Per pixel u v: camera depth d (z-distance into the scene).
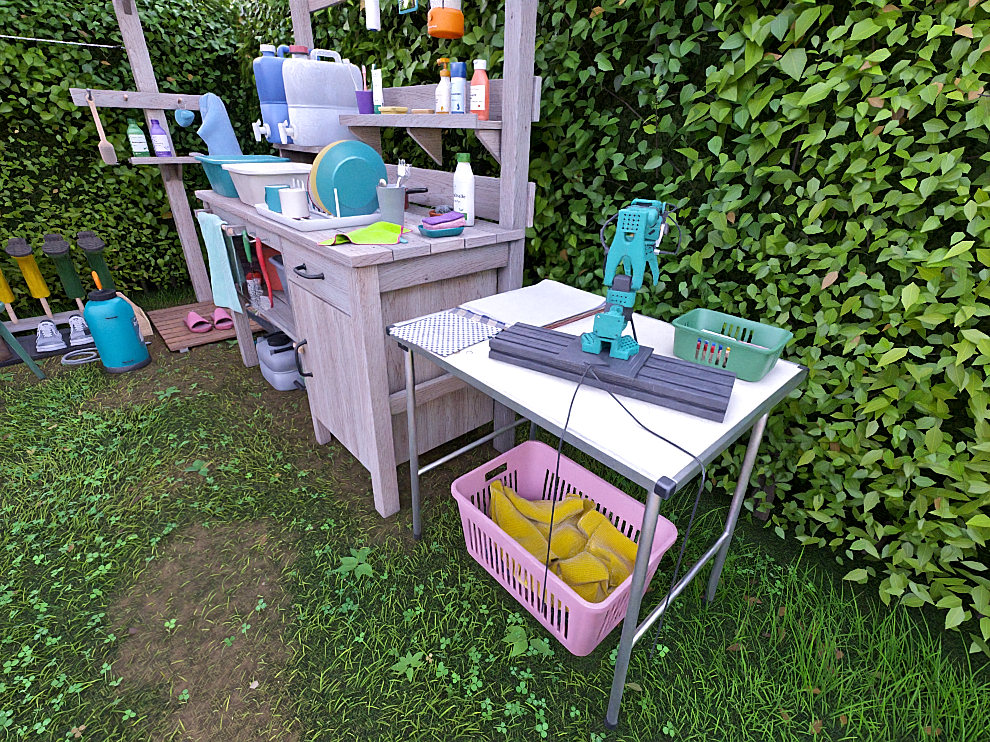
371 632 1.151
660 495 0.633
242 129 3.273
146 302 3.227
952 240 0.862
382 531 1.449
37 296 2.658
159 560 1.334
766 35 1.052
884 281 1.065
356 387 1.367
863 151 1.022
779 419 1.263
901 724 1.004
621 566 1.190
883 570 1.363
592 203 1.664
